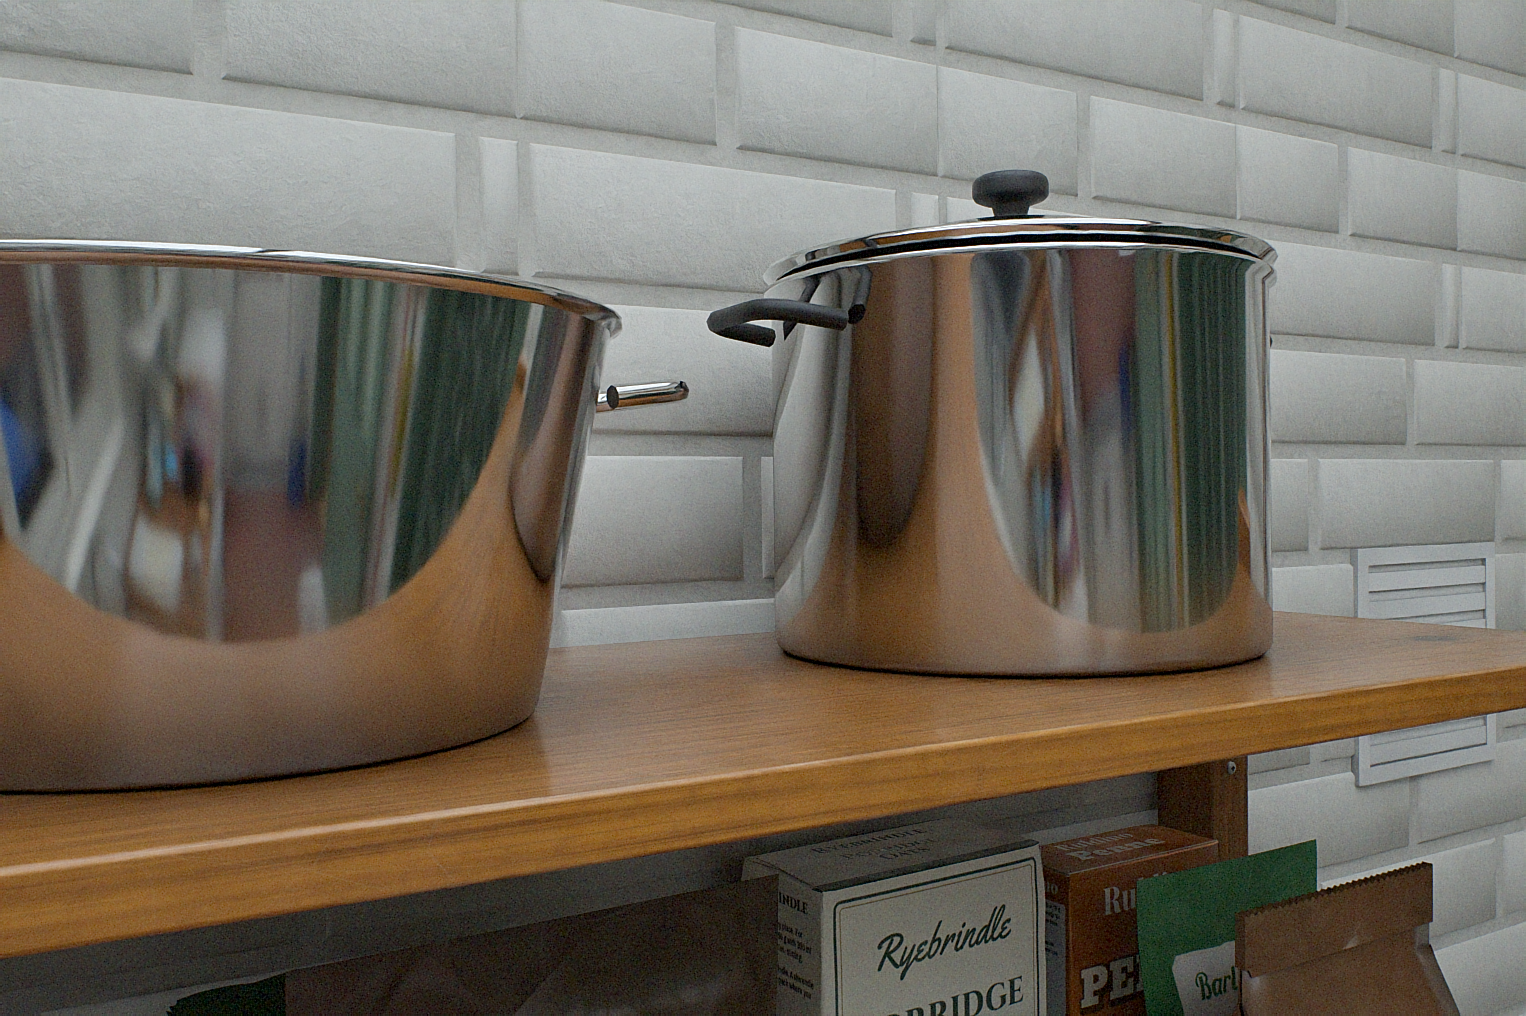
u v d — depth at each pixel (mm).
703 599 664
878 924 582
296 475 304
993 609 473
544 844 296
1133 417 472
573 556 625
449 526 334
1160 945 629
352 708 324
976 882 615
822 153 696
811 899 572
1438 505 972
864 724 386
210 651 303
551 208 619
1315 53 901
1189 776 786
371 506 316
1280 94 882
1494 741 1003
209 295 287
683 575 655
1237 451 496
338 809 287
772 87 681
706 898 473
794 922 583
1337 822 913
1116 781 805
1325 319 906
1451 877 981
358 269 299
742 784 322
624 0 641
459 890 597
